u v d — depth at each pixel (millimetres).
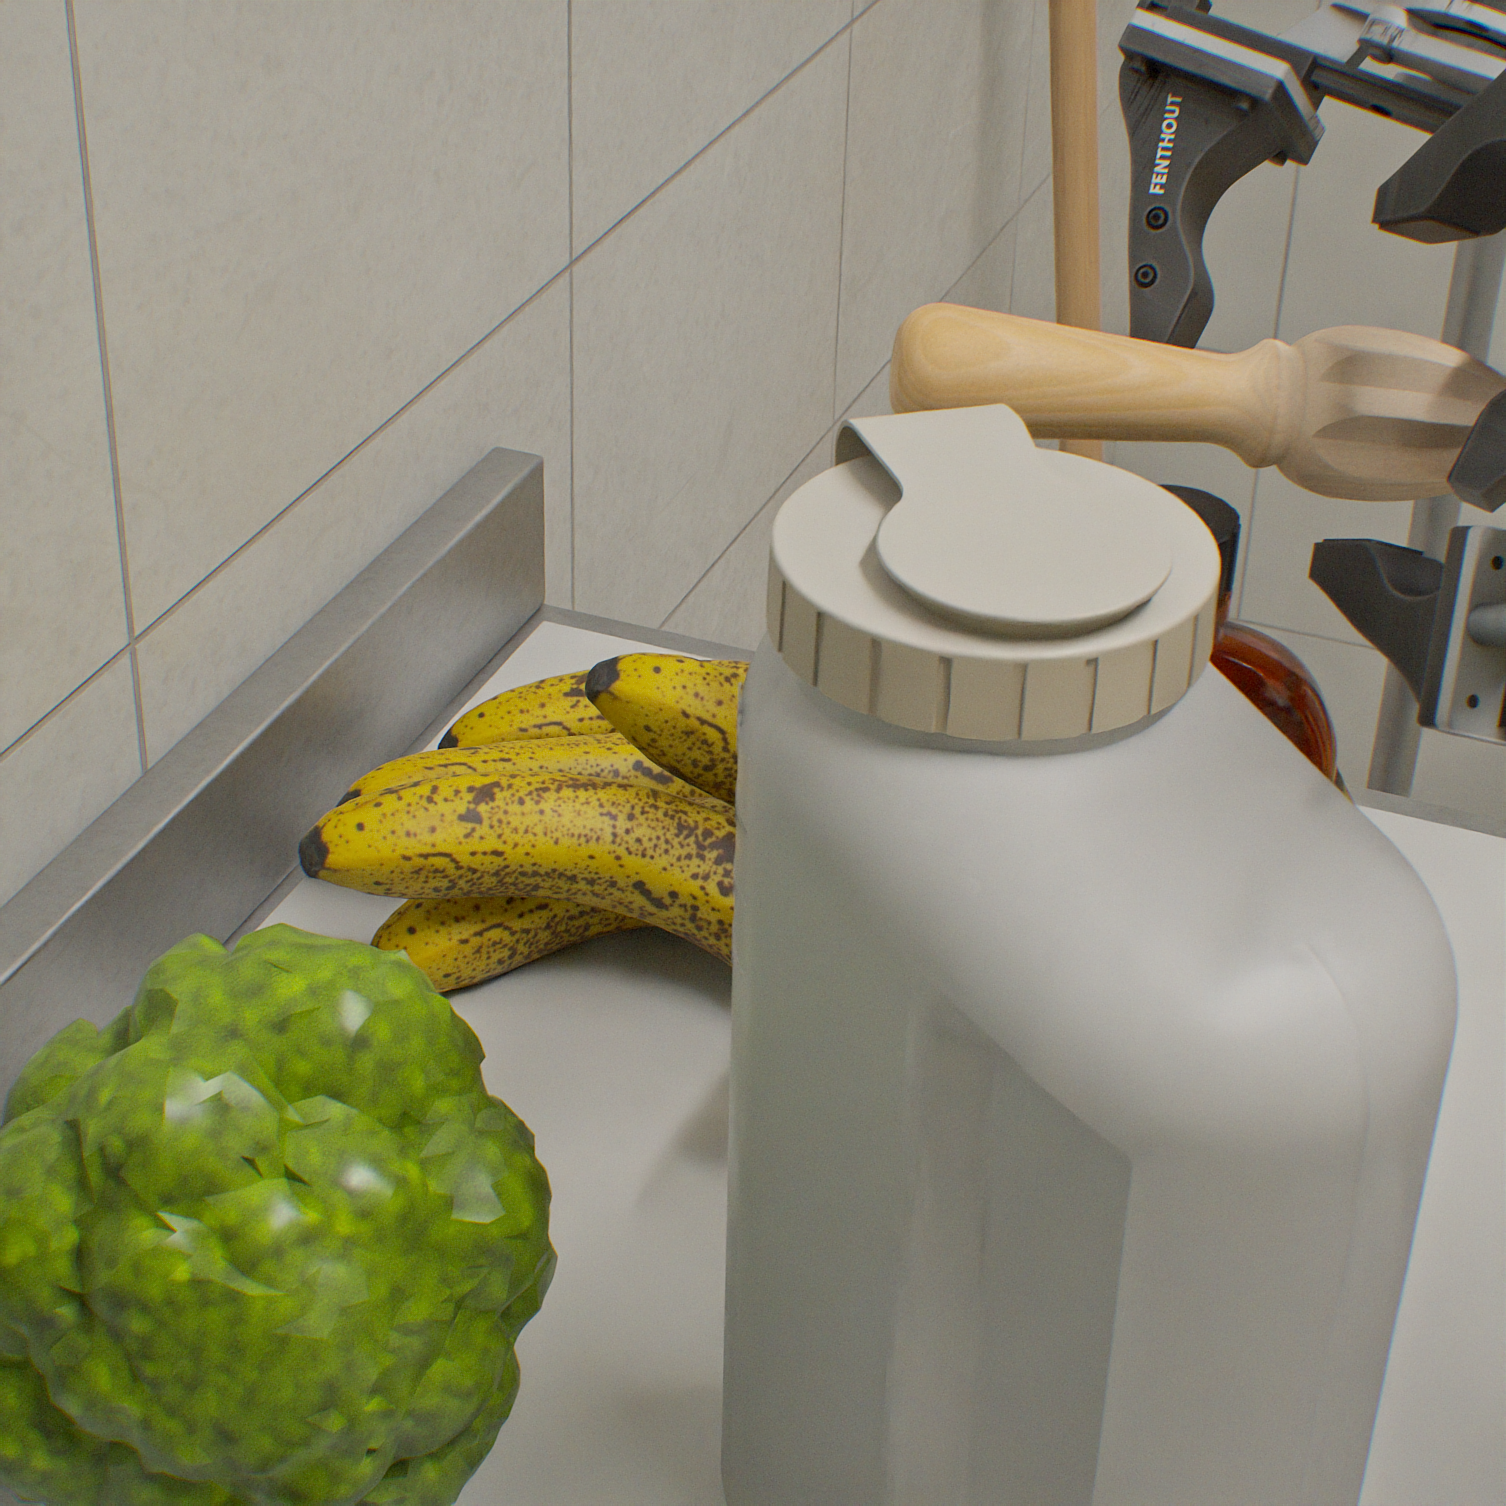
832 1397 613
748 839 579
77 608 808
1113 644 528
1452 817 964
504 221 1014
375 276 932
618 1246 777
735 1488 673
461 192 977
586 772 907
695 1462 712
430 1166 637
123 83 772
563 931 867
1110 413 700
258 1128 621
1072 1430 552
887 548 542
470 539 992
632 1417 724
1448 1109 833
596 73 1060
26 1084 654
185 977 638
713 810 847
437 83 943
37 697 799
